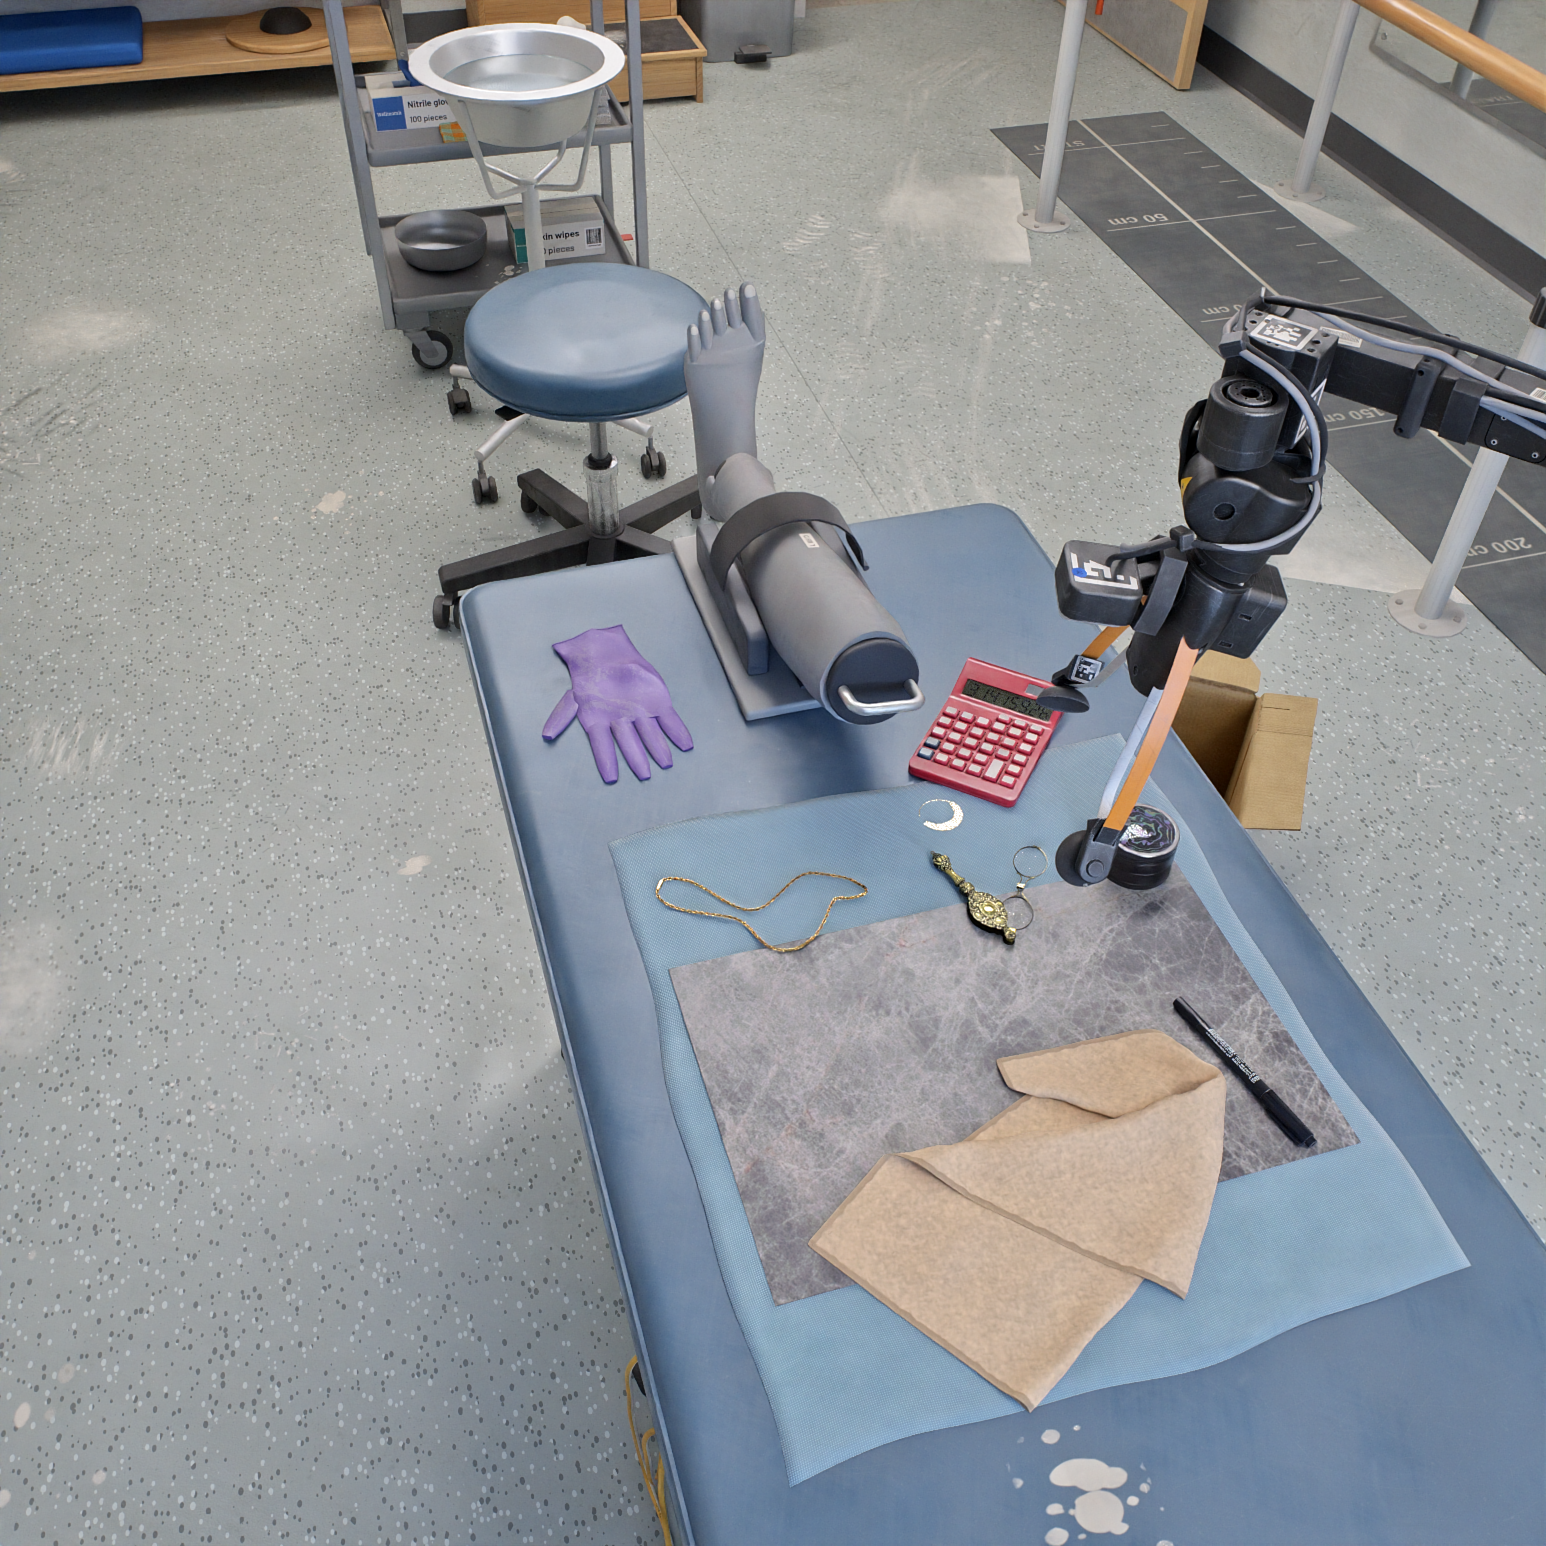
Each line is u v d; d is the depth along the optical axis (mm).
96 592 2700
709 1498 915
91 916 2162
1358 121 4090
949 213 3905
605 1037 1155
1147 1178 1067
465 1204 1847
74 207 3830
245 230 3754
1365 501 2987
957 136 4271
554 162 2757
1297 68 4294
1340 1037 1168
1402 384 857
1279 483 872
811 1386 962
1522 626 2703
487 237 3374
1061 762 1379
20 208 3819
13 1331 1721
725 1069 1132
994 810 1334
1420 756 2458
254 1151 1894
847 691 1253
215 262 3627
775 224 3838
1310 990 1201
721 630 1490
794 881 1270
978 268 3683
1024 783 1345
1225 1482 925
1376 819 2352
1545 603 2753
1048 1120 1104
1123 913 1250
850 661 1252
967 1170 1068
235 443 3058
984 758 1362
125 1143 1898
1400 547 2877
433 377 3261
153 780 2362
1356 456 3098
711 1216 1047
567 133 2580
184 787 2352
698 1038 1151
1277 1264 1028
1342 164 4170
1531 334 2331
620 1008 1175
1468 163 3732
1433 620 2708
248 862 2242
